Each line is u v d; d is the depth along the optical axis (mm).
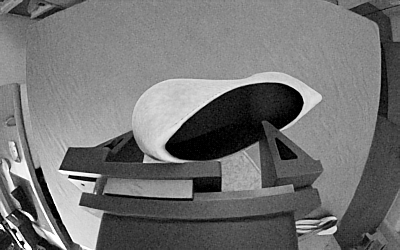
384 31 900
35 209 743
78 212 674
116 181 75
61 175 625
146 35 449
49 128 571
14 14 696
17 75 933
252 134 170
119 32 453
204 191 80
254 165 504
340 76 405
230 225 57
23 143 633
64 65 497
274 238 50
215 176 68
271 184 97
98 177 78
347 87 409
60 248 839
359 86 399
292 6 376
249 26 412
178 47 449
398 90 696
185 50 449
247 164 506
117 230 60
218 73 455
